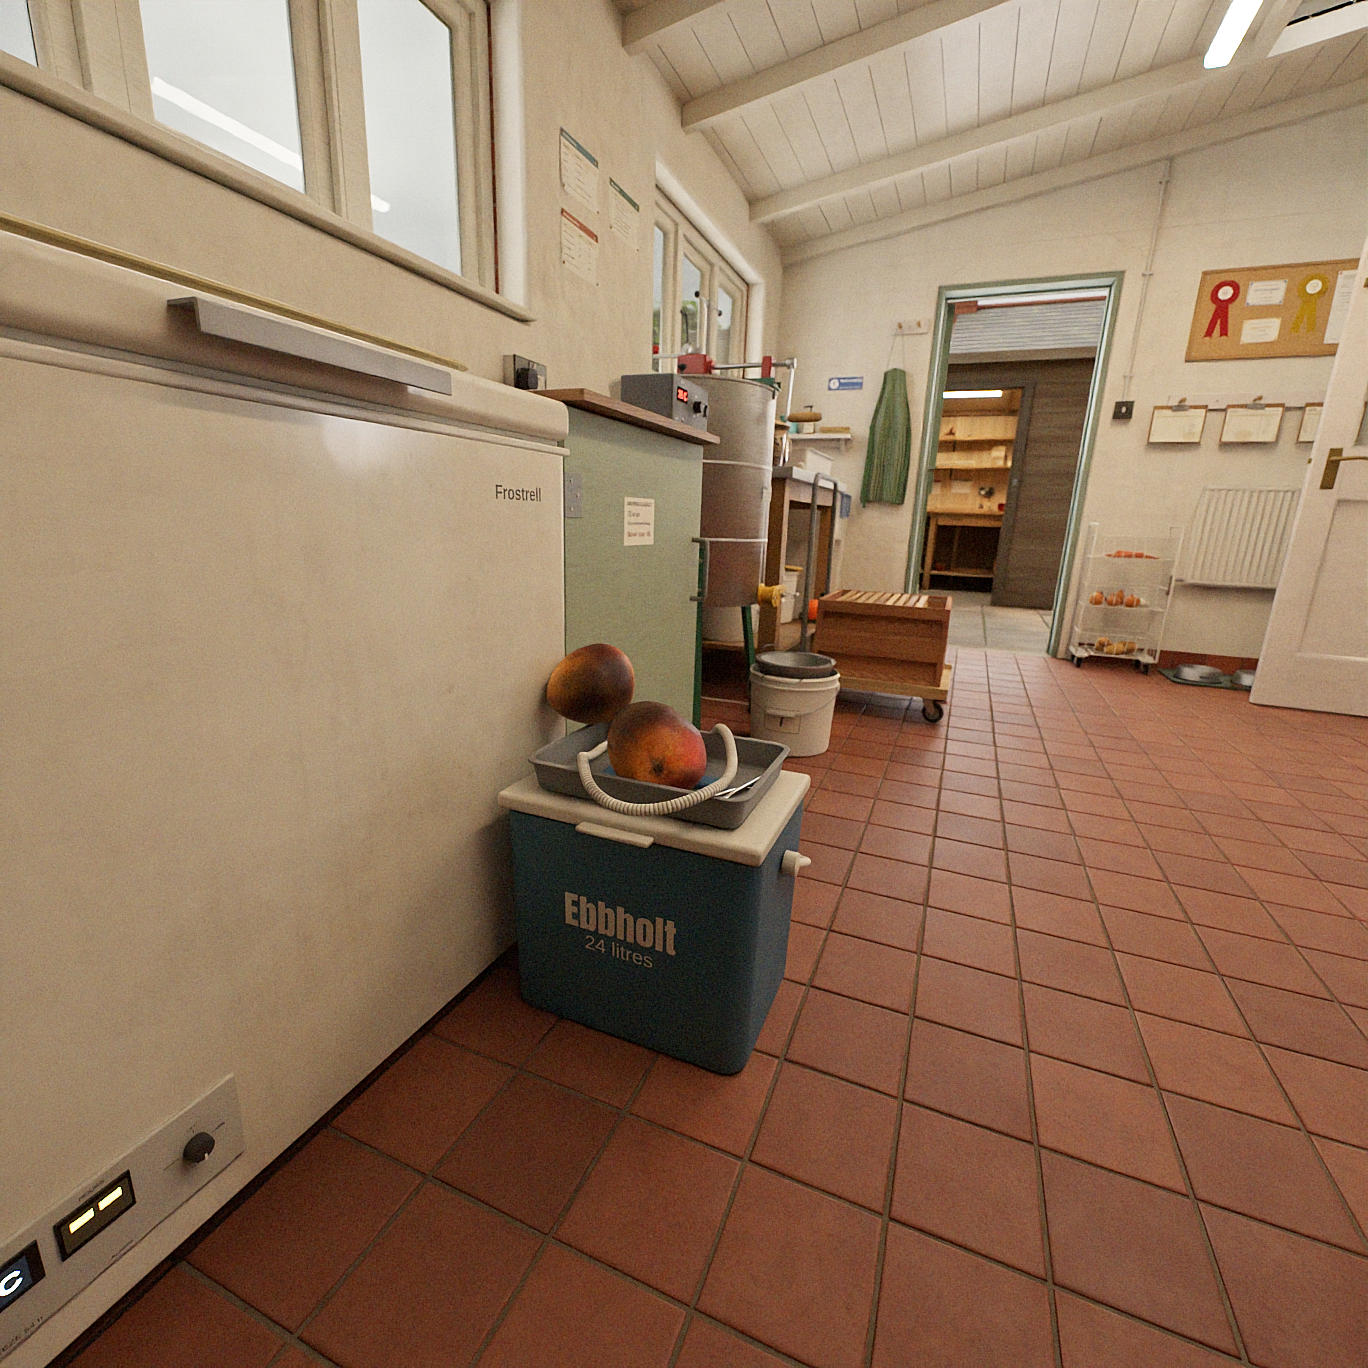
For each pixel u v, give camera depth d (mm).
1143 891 1335
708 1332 585
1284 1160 767
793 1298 613
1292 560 2706
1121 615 3604
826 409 3951
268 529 588
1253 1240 679
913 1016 974
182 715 542
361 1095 807
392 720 748
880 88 2546
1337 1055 927
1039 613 5769
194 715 550
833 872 1362
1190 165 3111
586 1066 861
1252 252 3095
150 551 506
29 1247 486
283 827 639
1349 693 2719
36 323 431
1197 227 3151
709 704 2565
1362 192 2917
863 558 4055
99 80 1021
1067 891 1325
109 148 957
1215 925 1227
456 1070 848
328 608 654
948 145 2917
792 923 1185
